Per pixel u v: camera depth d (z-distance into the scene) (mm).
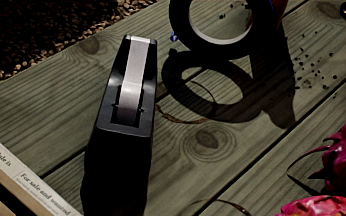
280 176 668
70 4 2136
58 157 631
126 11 2163
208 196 630
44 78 710
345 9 920
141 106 644
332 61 837
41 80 707
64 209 584
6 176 394
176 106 717
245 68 791
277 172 672
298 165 685
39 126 656
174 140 678
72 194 601
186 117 707
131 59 673
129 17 823
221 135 697
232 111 729
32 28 1999
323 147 654
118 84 672
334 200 528
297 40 857
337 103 775
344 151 613
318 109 760
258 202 637
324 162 629
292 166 682
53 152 634
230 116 722
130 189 619
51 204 585
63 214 580
